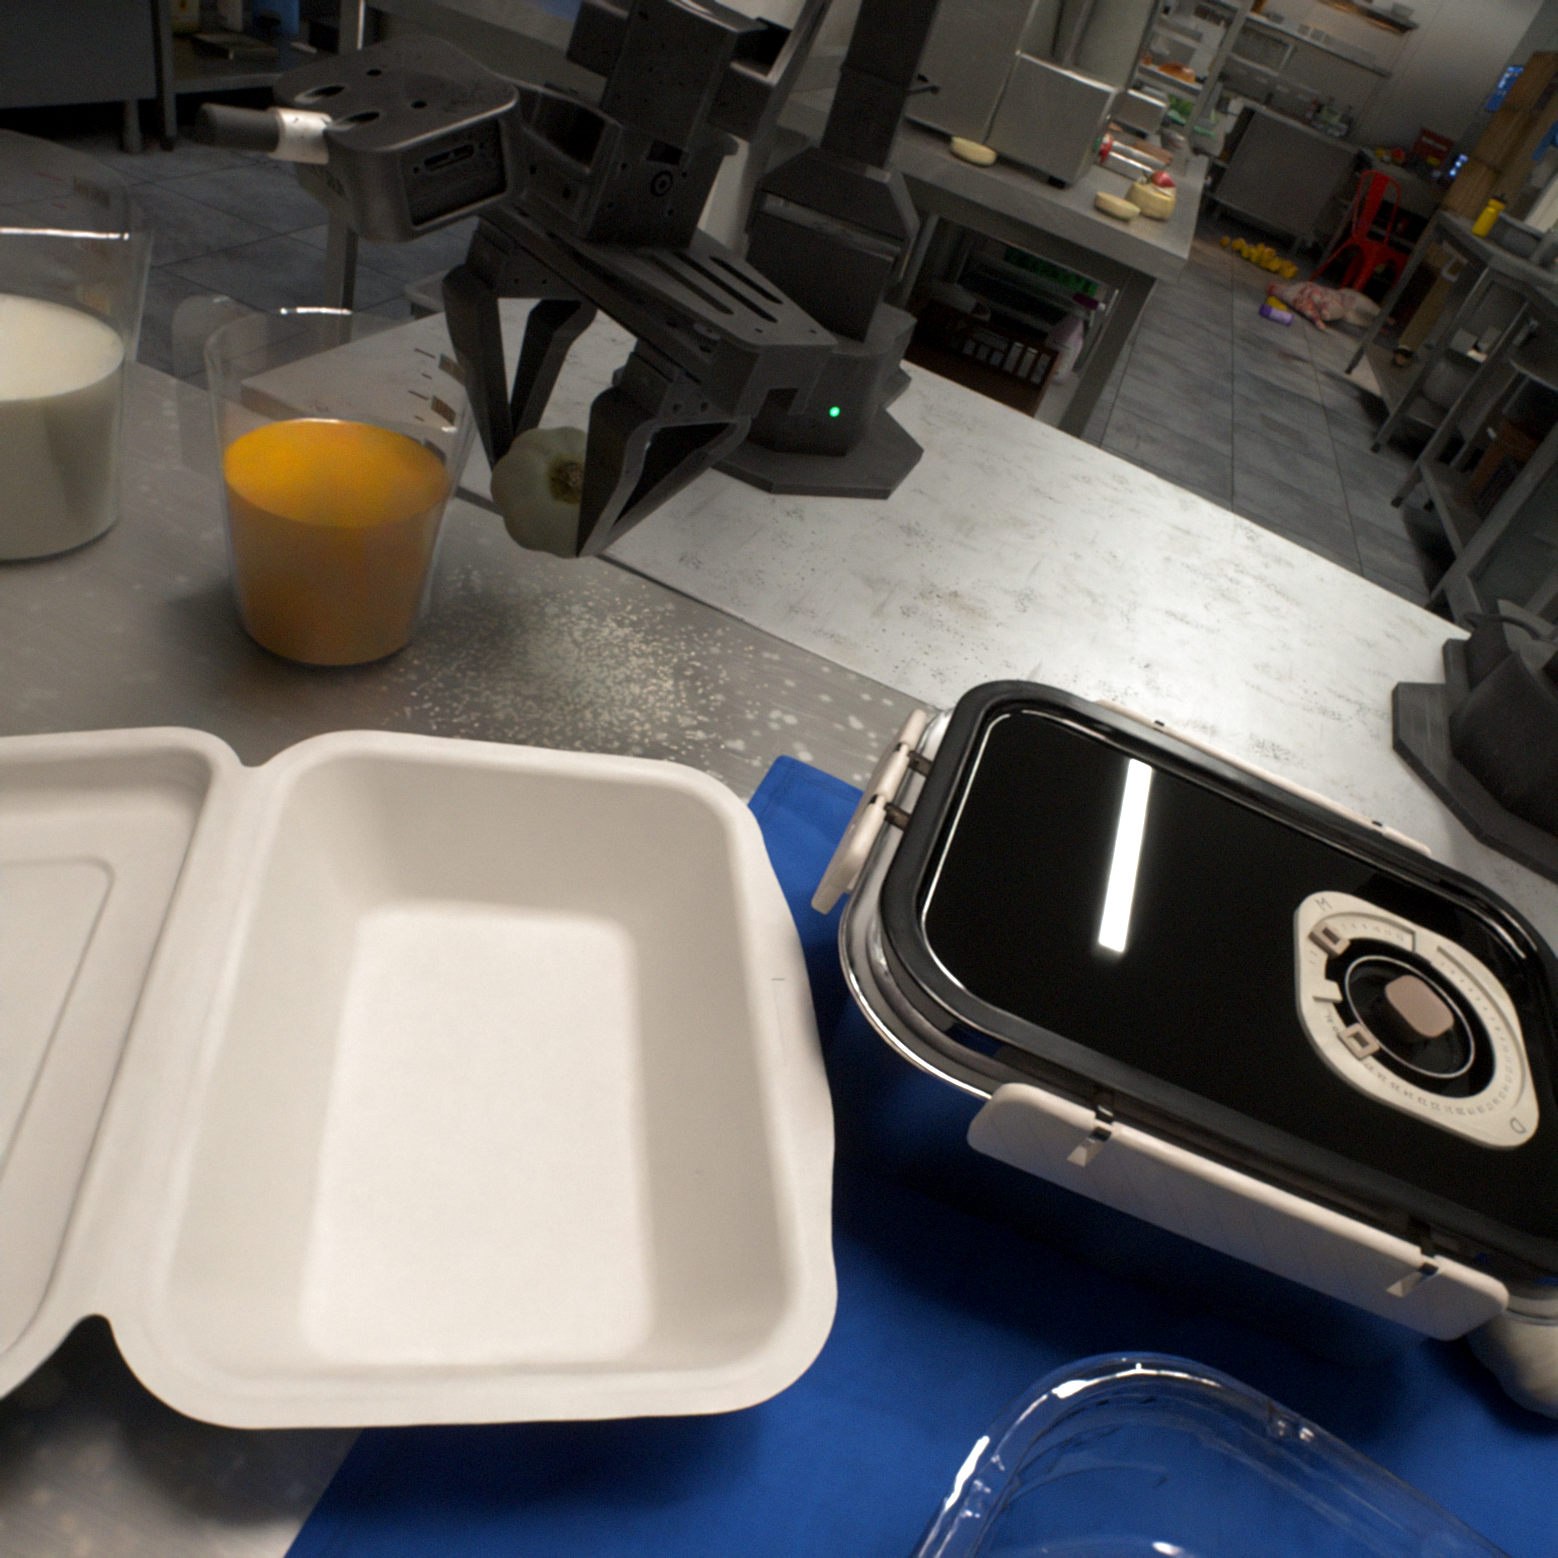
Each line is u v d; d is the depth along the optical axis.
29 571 0.363
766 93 0.279
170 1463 0.198
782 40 0.301
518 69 1.635
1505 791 0.668
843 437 0.726
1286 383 4.935
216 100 3.534
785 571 0.623
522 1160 0.266
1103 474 0.891
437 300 1.923
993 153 1.533
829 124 0.621
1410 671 0.800
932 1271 0.279
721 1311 0.229
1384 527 3.801
